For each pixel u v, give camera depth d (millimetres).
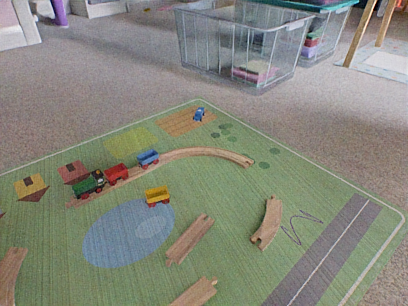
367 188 818
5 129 1054
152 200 727
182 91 1321
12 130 1049
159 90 1328
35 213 729
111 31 2139
